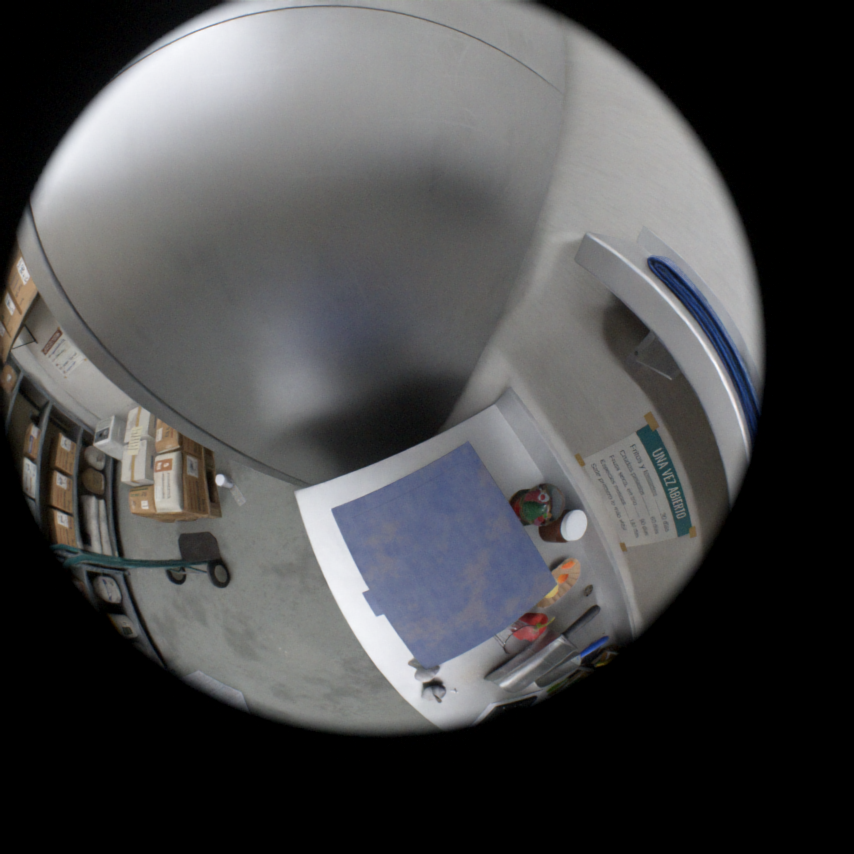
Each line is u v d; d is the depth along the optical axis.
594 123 0.104
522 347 0.465
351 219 0.189
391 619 0.201
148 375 0.191
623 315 0.217
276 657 0.354
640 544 0.127
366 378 0.404
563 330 0.345
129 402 0.953
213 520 0.962
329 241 0.197
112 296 0.111
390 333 0.338
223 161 0.102
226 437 0.361
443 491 0.359
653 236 0.119
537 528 0.359
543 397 0.435
